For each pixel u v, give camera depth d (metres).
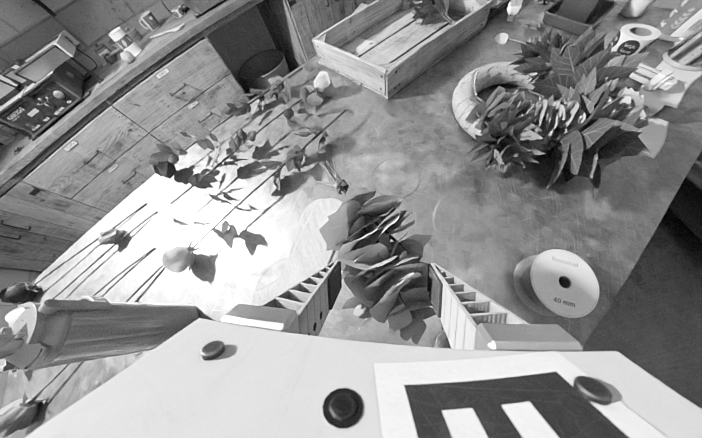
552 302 0.234
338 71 0.578
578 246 0.287
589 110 0.266
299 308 0.092
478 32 0.536
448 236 0.337
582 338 0.241
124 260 0.461
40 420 0.339
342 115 0.503
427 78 0.499
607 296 0.252
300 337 0.059
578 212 0.305
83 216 1.303
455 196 0.362
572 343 0.052
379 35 0.609
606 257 0.271
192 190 0.506
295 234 0.394
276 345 0.056
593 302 0.223
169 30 1.129
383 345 0.054
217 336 0.059
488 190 0.353
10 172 0.928
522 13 0.545
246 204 0.450
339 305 0.328
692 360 0.720
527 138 0.273
